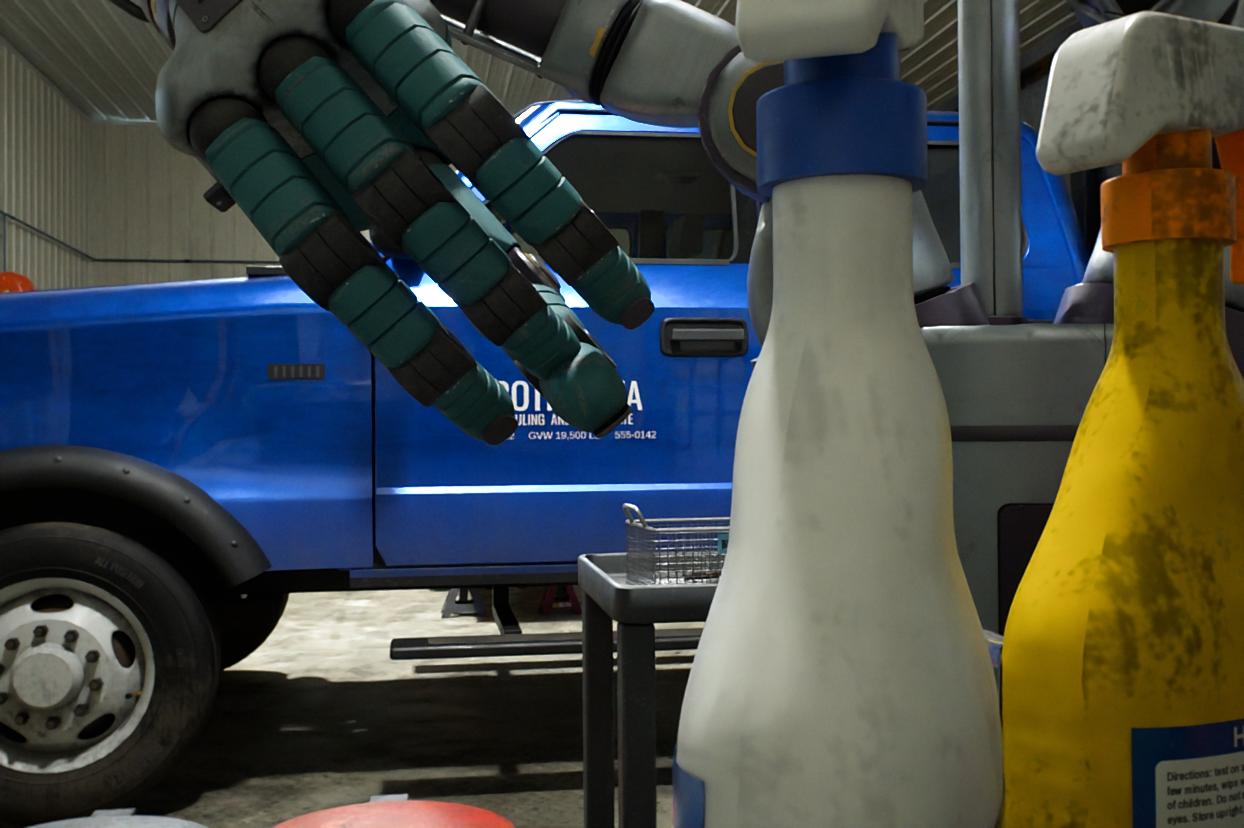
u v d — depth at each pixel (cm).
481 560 360.1
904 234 24.6
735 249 374.1
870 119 23.9
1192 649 30.5
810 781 20.4
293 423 349.6
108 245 1605.4
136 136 1612.5
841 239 24.1
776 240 25.2
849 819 20.1
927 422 23.6
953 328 94.4
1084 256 392.5
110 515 381.6
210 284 350.1
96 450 337.1
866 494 22.4
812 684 20.9
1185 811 30.2
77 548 332.8
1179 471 31.7
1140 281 33.5
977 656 23.6
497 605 410.2
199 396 345.3
